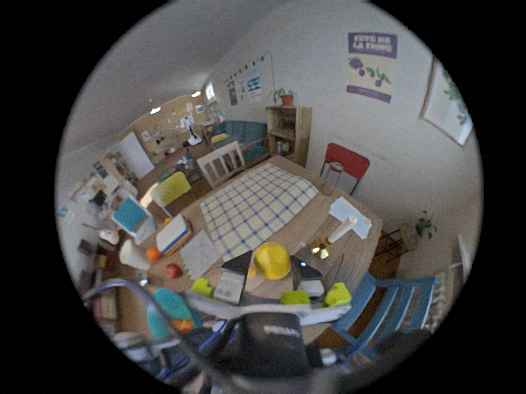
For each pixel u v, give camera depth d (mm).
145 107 1532
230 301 62
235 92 1696
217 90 2161
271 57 725
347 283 240
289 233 406
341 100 649
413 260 359
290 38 415
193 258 342
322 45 341
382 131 518
